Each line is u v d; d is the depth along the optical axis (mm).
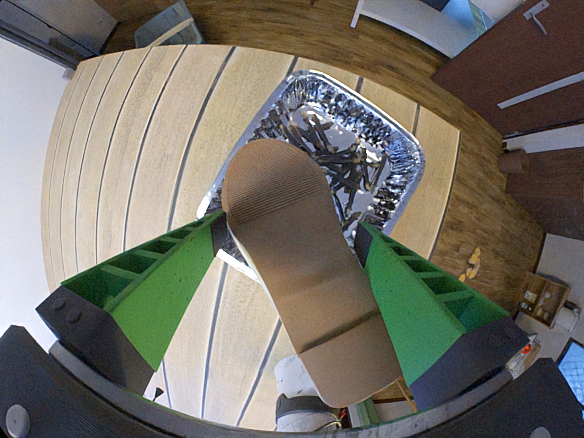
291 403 237
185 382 375
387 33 1037
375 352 65
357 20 1026
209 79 297
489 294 1283
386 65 1077
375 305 81
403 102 302
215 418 399
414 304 51
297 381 287
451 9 758
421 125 307
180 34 907
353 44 1059
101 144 305
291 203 119
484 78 721
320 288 89
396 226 327
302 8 1015
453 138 308
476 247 1224
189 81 296
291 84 247
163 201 321
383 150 305
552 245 1036
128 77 288
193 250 72
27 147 205
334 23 1035
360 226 109
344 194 321
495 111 917
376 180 305
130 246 331
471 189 1172
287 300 87
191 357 361
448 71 884
